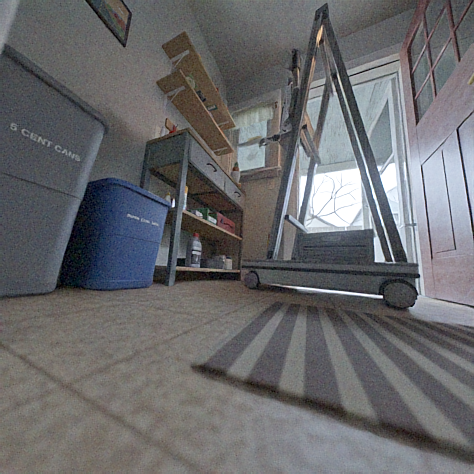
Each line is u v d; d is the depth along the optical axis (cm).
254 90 214.8
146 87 122.4
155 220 80.6
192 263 114.7
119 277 67.2
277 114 193.9
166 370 18.2
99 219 65.6
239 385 16.6
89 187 69.6
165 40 138.6
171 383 16.2
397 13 161.9
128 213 69.0
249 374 17.7
